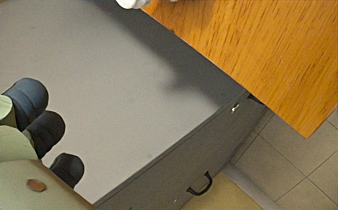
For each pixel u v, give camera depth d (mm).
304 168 1118
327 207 1100
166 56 459
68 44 427
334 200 1057
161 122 365
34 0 494
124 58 433
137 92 391
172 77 428
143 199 446
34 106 70
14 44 400
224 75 460
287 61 195
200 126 389
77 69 394
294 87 200
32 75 367
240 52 222
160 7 263
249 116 750
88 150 313
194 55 478
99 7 518
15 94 66
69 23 464
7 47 393
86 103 358
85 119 341
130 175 306
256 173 1350
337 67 167
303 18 170
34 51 400
